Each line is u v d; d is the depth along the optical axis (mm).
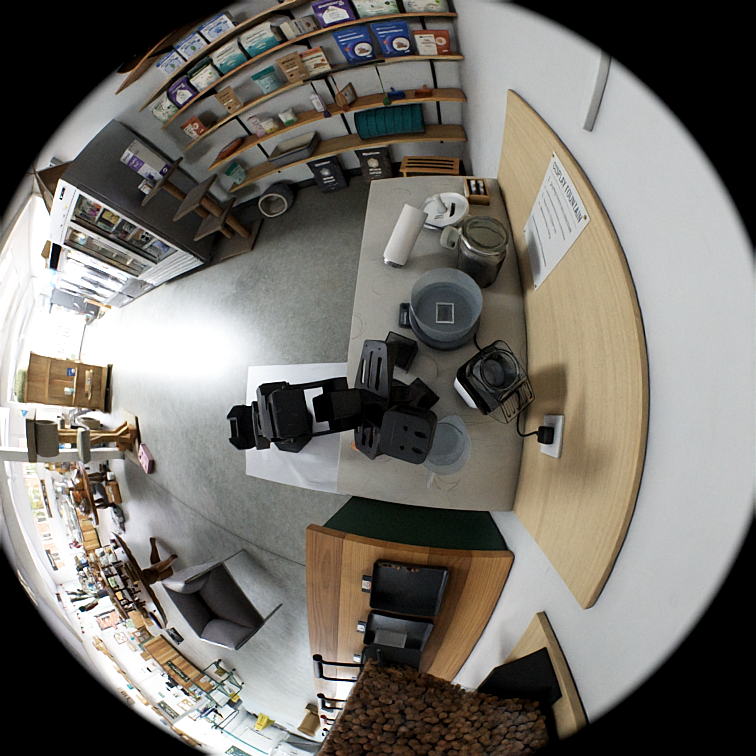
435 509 861
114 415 2678
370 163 1464
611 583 126
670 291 107
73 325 4261
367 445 305
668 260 96
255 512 1642
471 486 581
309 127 1181
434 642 468
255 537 1623
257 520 1631
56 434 1029
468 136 980
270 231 1943
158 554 2076
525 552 421
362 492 654
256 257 1936
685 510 63
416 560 535
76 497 1555
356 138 1244
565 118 150
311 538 615
